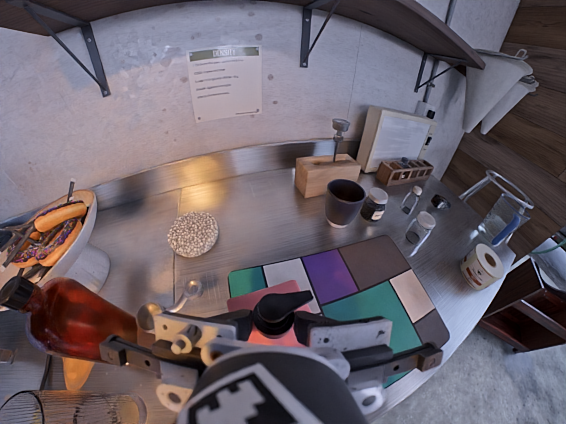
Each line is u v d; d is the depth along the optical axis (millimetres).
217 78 363
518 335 650
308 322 116
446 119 692
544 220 439
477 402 488
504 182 639
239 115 457
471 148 806
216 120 445
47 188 312
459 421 448
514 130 505
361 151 582
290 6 271
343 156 499
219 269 333
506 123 535
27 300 69
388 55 412
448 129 753
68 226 180
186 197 480
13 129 173
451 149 902
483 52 289
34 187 284
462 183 942
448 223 442
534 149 432
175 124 407
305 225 420
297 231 407
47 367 124
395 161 560
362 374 57
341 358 51
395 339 235
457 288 291
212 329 70
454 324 236
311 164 451
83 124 280
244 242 381
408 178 568
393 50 399
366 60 418
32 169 255
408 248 376
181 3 203
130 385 159
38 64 139
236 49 324
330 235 402
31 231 152
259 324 127
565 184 324
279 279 322
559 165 335
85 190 265
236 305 165
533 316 474
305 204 471
